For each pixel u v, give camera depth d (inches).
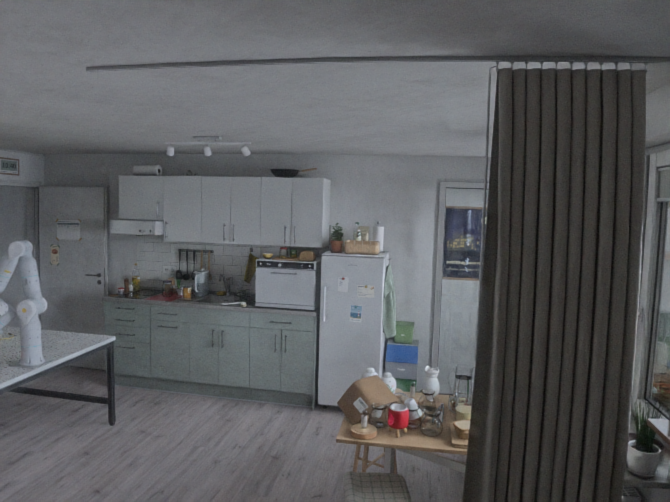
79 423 157.34
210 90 89.76
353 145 162.27
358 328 170.67
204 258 203.32
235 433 155.96
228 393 184.28
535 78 63.29
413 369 178.18
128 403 175.76
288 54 67.45
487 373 68.65
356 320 170.57
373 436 91.67
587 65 66.75
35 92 92.51
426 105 97.44
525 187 64.36
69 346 143.14
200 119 120.50
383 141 150.64
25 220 213.71
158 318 184.17
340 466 137.69
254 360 178.82
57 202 207.42
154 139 159.31
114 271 211.26
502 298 65.13
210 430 157.32
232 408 175.61
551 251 67.19
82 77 81.23
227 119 119.76
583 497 65.46
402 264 190.13
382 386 104.38
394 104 97.59
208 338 181.27
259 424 163.29
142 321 185.41
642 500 75.00
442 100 92.51
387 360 179.70
